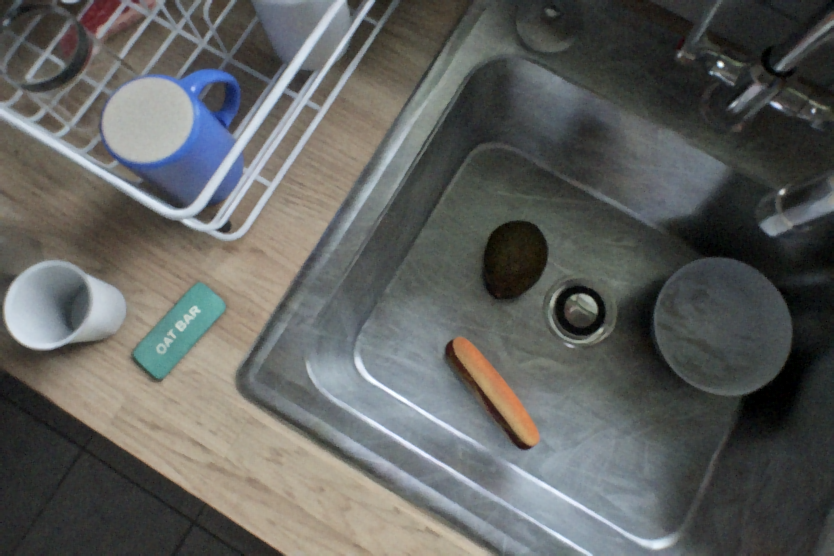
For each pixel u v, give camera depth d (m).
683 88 0.529
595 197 0.688
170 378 0.484
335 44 0.491
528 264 0.596
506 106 0.623
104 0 0.542
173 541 1.306
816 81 0.531
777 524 0.502
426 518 0.460
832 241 0.532
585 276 0.668
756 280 0.611
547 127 0.622
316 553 0.456
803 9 0.472
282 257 0.503
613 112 0.538
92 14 0.539
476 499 0.461
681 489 0.623
